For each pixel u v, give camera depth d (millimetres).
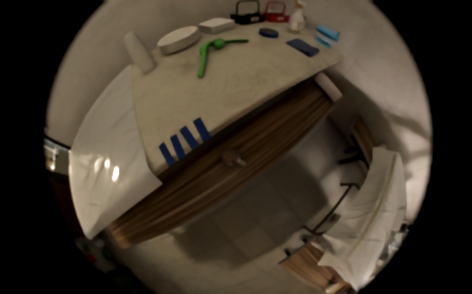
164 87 383
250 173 583
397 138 378
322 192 928
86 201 216
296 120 664
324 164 1008
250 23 549
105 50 268
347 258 163
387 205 198
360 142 616
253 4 602
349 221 330
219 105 350
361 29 238
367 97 579
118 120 348
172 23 486
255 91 364
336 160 1014
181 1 348
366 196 356
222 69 398
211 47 453
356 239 203
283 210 902
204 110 346
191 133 326
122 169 288
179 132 328
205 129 327
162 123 338
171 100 362
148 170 281
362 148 603
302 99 709
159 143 319
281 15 530
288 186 965
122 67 492
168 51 429
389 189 227
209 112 344
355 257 147
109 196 245
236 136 639
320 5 339
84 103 354
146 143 319
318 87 749
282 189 959
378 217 192
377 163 423
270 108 686
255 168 590
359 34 289
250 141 630
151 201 530
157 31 470
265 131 645
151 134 328
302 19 415
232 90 366
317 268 354
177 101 360
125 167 291
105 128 342
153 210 514
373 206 257
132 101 373
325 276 297
